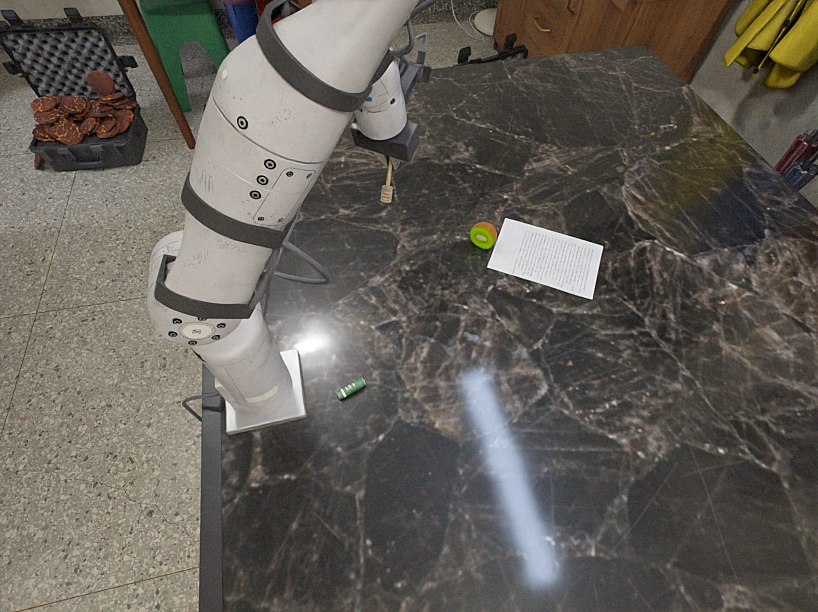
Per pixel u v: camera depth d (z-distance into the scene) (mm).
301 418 701
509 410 721
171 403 1447
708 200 1004
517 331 803
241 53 282
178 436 1389
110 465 1338
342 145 1079
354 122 682
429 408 719
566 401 732
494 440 694
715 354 788
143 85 2418
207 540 612
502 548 612
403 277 864
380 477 659
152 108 2309
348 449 680
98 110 2004
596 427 709
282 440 685
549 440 696
